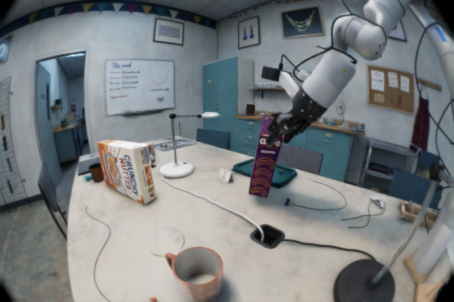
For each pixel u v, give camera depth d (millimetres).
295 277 250
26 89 873
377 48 140
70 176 2161
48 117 1709
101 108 1902
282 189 619
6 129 681
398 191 503
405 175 473
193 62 2817
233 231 409
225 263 306
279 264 292
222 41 2969
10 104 671
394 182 532
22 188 993
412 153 857
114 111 2053
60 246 777
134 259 289
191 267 257
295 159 927
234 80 2455
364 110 1534
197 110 3154
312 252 308
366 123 1550
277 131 336
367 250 255
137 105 2297
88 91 1687
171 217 460
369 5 114
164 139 1510
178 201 547
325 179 676
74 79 4041
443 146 590
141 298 196
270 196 574
